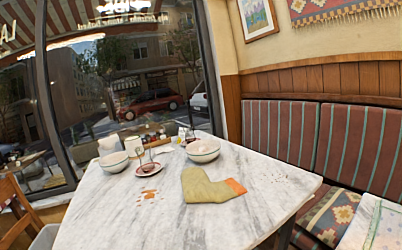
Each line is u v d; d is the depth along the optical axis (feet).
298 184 1.112
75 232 0.832
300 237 1.406
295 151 2.706
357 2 1.121
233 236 0.796
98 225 0.940
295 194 1.013
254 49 3.370
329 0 1.490
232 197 1.140
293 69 2.638
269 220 0.852
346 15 1.396
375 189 1.315
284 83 2.927
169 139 2.788
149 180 1.599
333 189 1.680
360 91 1.607
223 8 3.588
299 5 1.960
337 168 1.931
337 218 1.181
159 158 2.165
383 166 1.231
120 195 1.351
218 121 4.267
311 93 2.319
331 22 1.661
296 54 2.473
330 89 2.076
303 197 0.957
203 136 2.869
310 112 2.318
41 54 2.046
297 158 2.676
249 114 3.777
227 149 2.118
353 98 1.616
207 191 1.161
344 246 0.476
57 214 2.487
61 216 2.539
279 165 1.468
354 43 1.467
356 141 1.624
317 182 1.059
